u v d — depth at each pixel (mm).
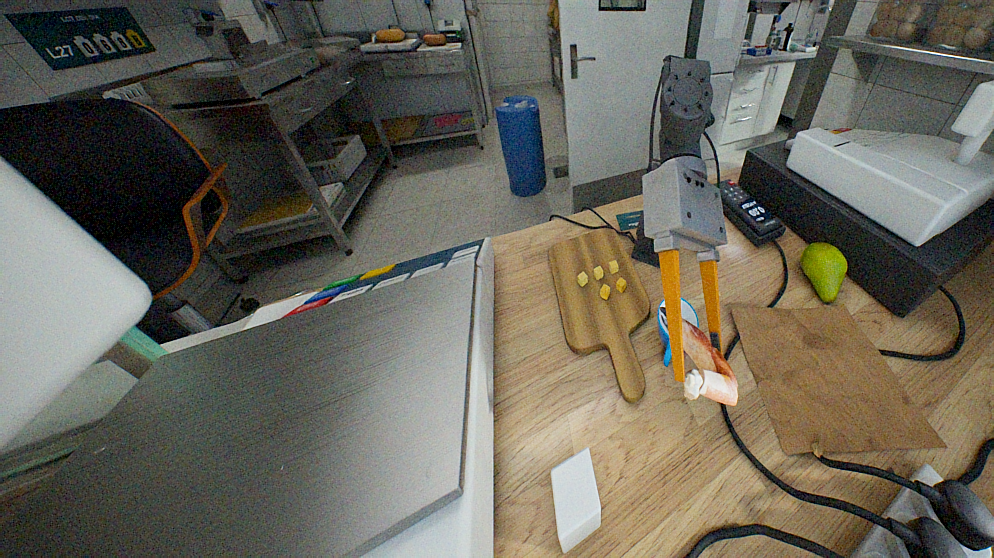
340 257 1709
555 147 2969
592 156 1807
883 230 498
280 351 286
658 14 1582
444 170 2538
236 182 1641
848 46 762
